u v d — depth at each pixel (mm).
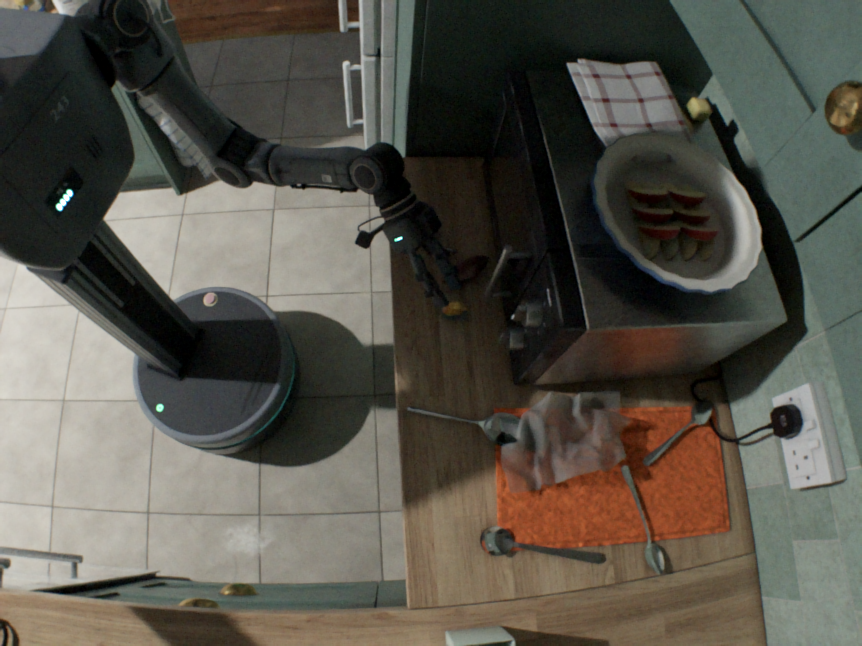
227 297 1568
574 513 754
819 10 272
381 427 1697
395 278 900
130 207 1982
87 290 943
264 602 1027
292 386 1568
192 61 2356
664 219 628
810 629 586
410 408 806
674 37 737
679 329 609
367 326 1837
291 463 1630
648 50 768
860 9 243
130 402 1666
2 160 463
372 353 1798
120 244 1005
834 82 271
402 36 1096
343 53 2412
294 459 1635
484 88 855
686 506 764
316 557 1517
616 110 722
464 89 855
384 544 1548
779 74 315
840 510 561
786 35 306
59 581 933
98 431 1614
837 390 582
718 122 818
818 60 281
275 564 1499
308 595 1110
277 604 1018
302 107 2244
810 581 600
